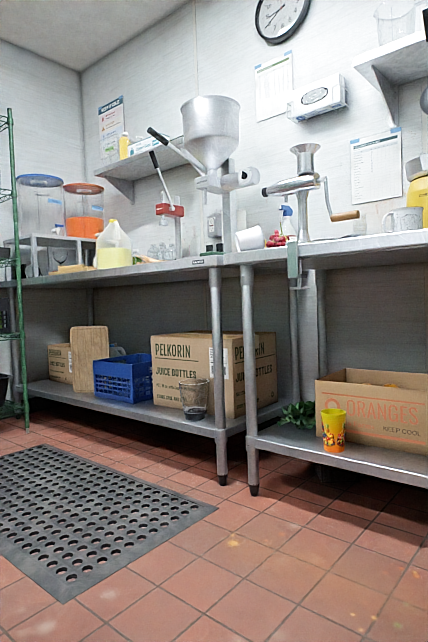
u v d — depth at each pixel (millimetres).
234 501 1552
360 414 1453
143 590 1092
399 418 1375
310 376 2140
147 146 2476
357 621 962
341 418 1381
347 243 1250
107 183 3105
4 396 2447
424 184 1359
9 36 2773
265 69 2199
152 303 2865
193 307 2627
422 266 1778
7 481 1798
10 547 1293
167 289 2765
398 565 1154
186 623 975
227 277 2443
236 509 1492
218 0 2374
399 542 1259
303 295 2139
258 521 1407
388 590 1058
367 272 1927
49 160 3054
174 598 1058
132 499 1578
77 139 3224
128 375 2158
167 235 2737
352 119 1931
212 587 1094
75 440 2314
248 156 2304
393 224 1255
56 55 3004
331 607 1008
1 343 2800
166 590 1089
